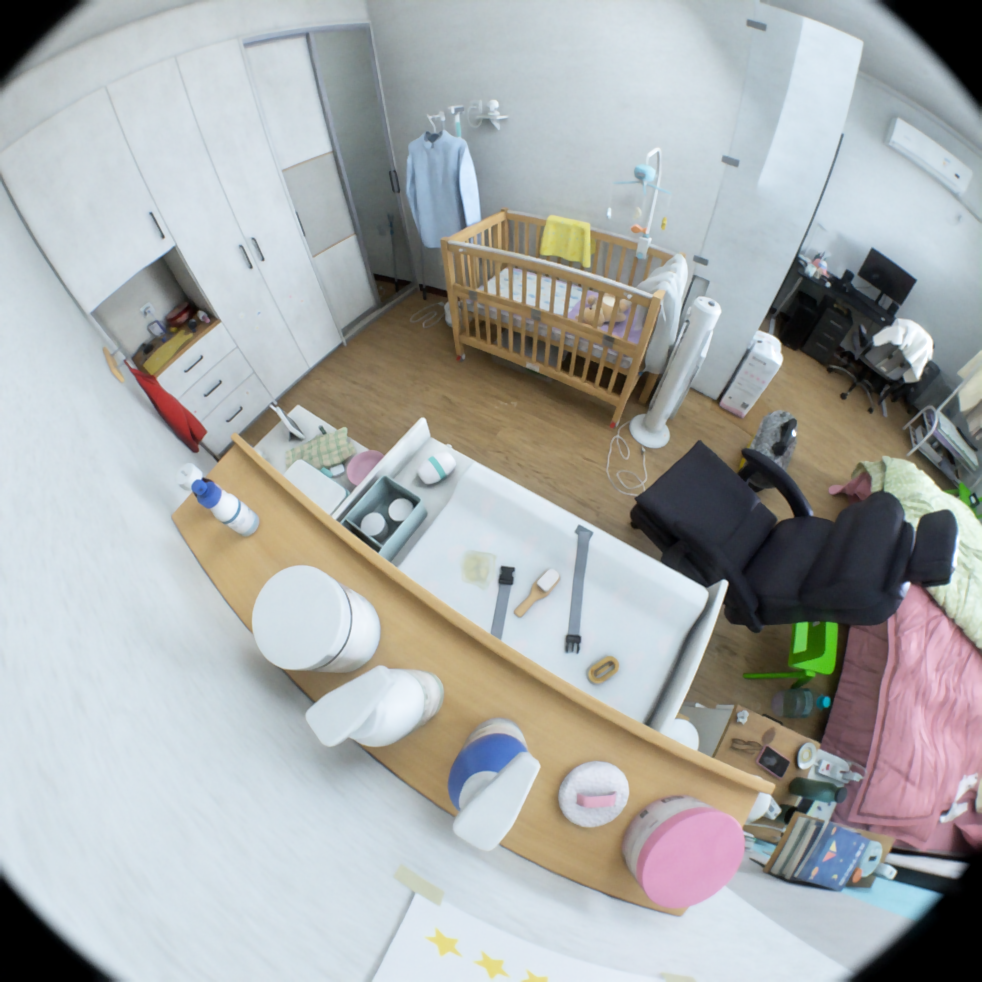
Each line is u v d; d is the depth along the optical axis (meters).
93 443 0.312
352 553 0.368
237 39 0.676
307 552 0.371
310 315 2.283
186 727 0.127
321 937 0.056
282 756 0.173
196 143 0.978
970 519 0.853
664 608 0.697
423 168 1.685
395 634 0.322
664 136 1.146
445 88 1.422
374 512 0.916
